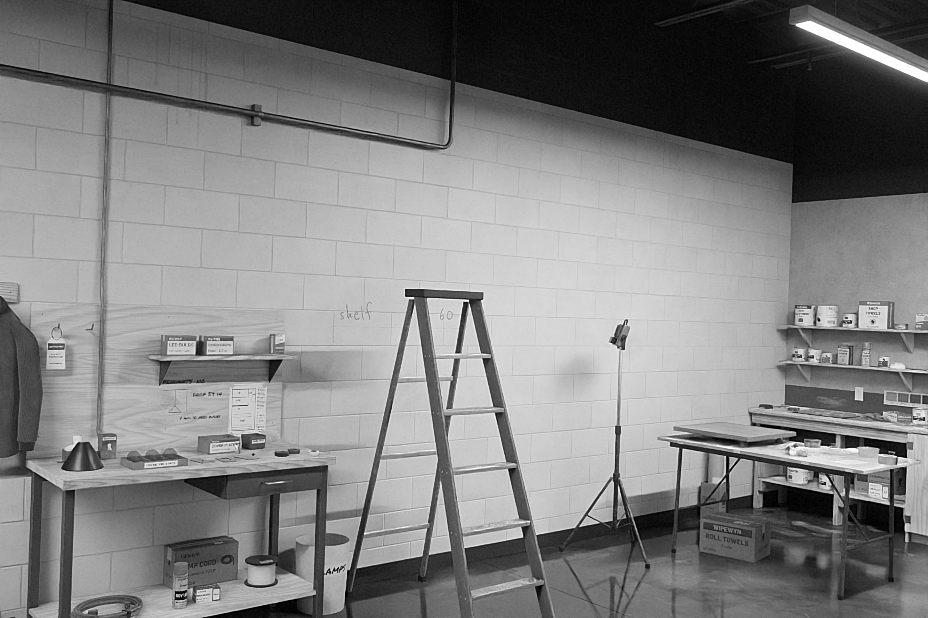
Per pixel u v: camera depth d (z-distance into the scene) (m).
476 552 5.892
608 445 6.708
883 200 7.595
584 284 6.498
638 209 6.864
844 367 7.822
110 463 4.072
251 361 4.815
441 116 5.624
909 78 7.453
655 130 6.972
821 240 8.017
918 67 4.667
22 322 4.103
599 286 6.602
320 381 5.113
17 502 4.108
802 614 5.049
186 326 4.579
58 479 3.706
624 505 6.330
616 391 6.752
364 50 5.248
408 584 5.345
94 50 4.277
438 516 5.686
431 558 5.653
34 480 4.078
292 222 4.974
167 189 4.520
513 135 6.019
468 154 5.772
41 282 4.151
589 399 6.562
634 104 6.805
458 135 5.715
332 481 5.179
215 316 4.678
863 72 7.758
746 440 5.890
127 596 4.195
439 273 5.644
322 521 4.484
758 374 7.970
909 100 7.448
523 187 6.089
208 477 4.296
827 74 8.013
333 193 5.138
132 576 4.453
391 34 5.368
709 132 7.420
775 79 8.031
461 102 5.725
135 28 4.398
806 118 8.159
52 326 4.168
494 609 4.952
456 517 4.384
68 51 4.203
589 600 5.164
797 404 8.155
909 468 6.798
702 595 5.331
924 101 7.354
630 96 6.773
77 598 4.238
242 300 4.794
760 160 7.910
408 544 5.540
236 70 4.741
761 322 7.981
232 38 4.722
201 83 4.620
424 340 4.679
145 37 4.431
